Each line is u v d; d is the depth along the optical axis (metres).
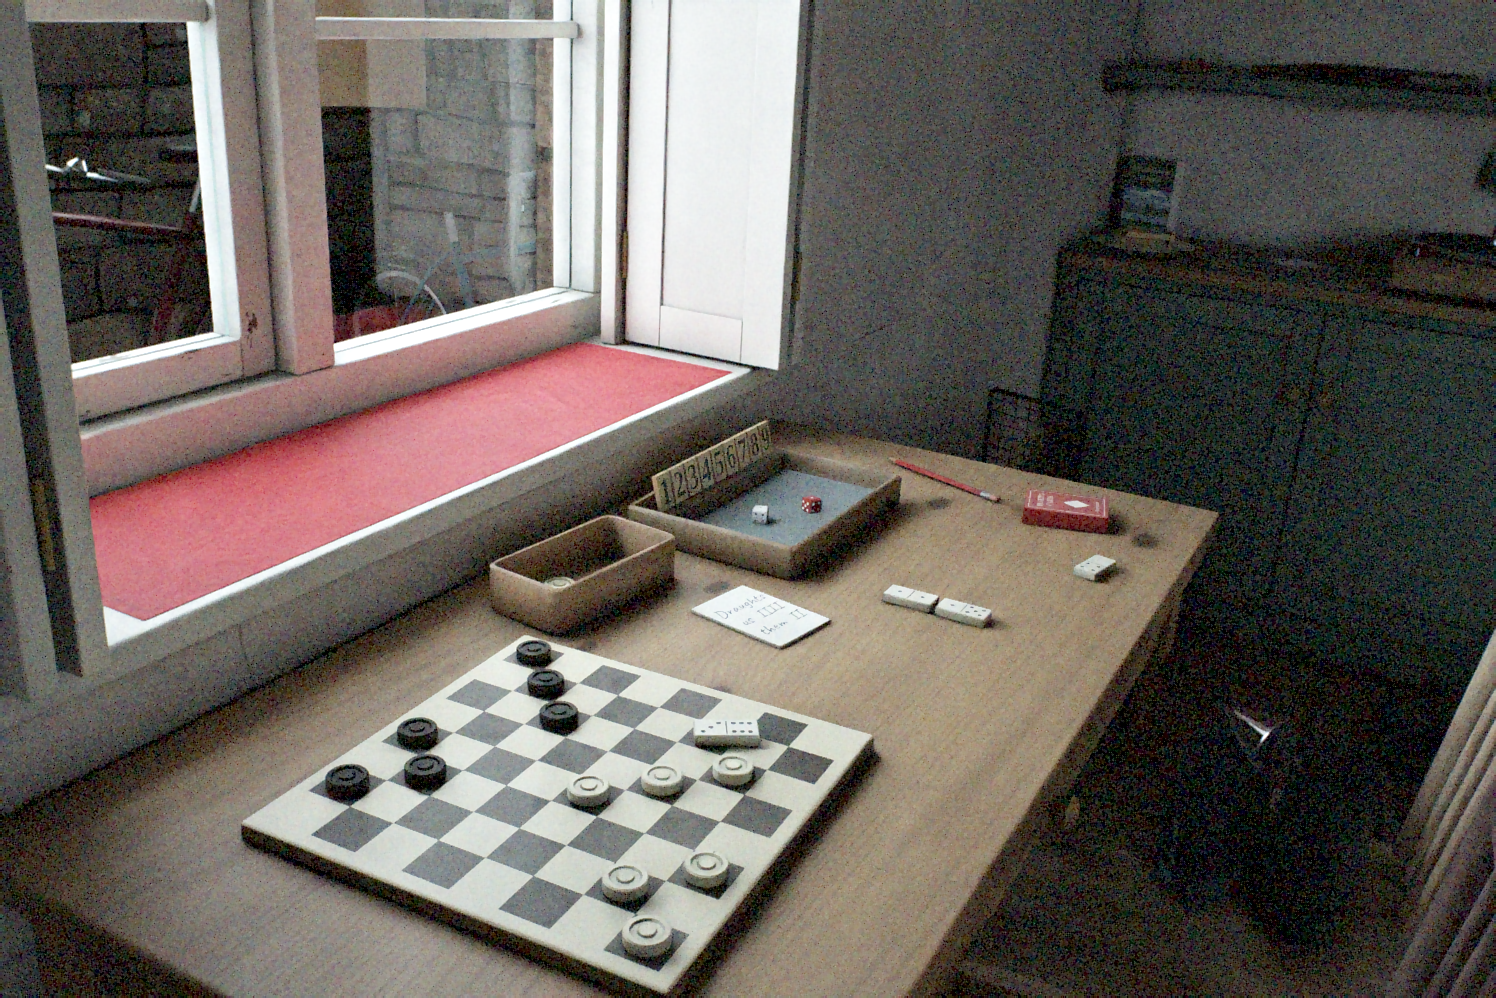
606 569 1.189
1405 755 2.479
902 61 1.912
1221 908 1.303
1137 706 1.581
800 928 0.811
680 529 1.338
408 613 1.186
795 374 1.806
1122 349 2.831
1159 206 2.949
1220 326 2.712
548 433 1.395
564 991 0.749
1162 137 3.042
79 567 0.837
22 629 0.809
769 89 1.552
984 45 2.171
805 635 1.182
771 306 1.633
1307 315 2.623
